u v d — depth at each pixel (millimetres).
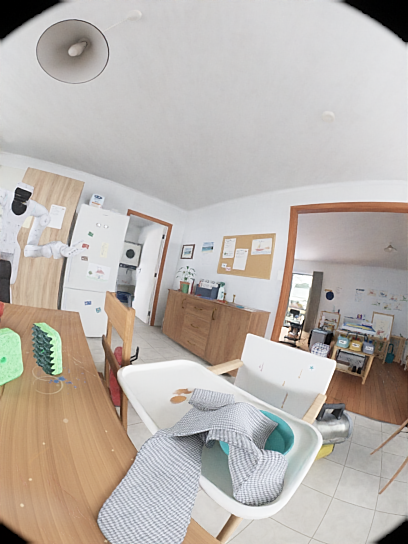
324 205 1659
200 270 3096
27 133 1042
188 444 202
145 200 3026
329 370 415
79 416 213
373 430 765
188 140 1497
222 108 1023
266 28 270
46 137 1228
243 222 2541
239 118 1102
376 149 820
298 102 770
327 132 938
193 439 220
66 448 139
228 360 1870
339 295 4673
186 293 2660
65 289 1807
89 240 1939
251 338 640
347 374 2030
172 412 290
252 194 2411
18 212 692
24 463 76
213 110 1059
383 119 520
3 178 1210
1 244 637
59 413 198
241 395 380
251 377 607
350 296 4400
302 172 1595
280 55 438
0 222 1483
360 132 762
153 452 180
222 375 1915
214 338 2072
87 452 149
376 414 964
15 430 113
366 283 4054
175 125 1288
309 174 1584
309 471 571
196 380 436
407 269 3019
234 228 2657
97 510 67
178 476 143
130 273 5549
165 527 68
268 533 218
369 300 3925
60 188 1738
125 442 195
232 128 1240
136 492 110
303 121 932
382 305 3591
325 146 1100
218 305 2105
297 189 1924
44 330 287
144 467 154
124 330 488
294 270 5963
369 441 661
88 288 2002
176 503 104
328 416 741
